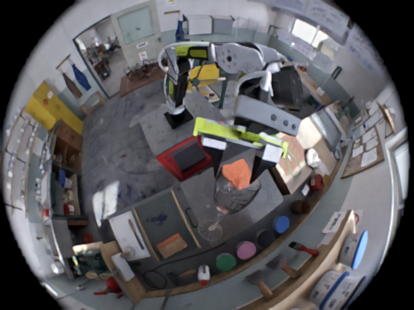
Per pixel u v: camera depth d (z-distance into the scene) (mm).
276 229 510
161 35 1371
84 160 1586
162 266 480
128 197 1409
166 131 645
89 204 1310
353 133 760
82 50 1549
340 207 314
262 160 200
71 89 1097
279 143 199
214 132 198
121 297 278
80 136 1661
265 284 256
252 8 1071
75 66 820
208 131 198
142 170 1551
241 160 613
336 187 482
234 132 197
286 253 372
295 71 101
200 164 1362
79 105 1637
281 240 486
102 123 1887
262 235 503
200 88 1867
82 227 1134
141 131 1780
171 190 644
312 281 77
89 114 1996
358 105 865
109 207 1334
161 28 1301
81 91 1417
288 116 113
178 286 429
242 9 1136
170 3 763
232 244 541
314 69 1624
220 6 1051
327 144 769
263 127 151
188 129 650
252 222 504
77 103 1550
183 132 643
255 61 112
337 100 1374
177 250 500
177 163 1257
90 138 1762
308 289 70
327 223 317
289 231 514
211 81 1246
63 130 1101
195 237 546
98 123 1896
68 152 1357
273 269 294
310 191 633
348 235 98
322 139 796
